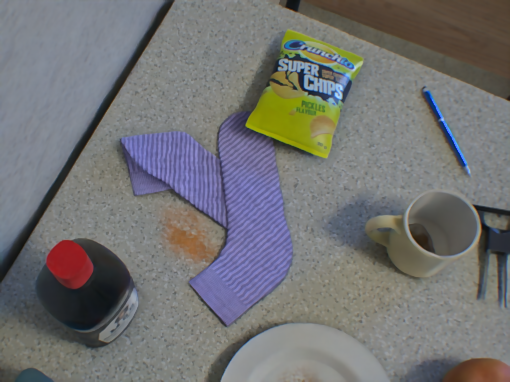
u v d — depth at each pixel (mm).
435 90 957
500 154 926
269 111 909
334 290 872
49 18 723
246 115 944
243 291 868
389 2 1075
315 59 939
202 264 885
